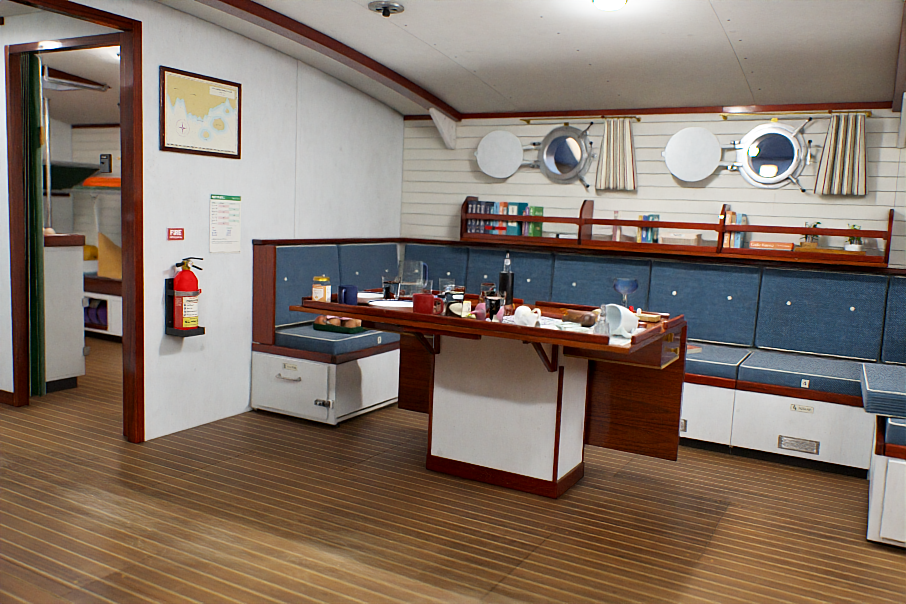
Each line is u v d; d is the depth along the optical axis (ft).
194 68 11.995
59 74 16.718
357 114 15.770
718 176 14.098
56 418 12.838
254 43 13.062
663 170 14.574
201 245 12.457
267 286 13.386
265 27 11.619
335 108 15.128
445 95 15.416
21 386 13.405
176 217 11.961
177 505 9.399
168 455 11.218
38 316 13.364
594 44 11.656
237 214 13.073
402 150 17.360
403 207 17.500
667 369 10.417
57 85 18.550
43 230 13.465
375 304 10.002
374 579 7.730
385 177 16.869
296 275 14.151
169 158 11.739
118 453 11.212
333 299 10.773
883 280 12.742
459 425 10.765
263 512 9.292
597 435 10.988
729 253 13.493
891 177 12.762
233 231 13.029
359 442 12.229
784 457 12.024
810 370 11.987
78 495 9.575
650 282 14.633
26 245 13.394
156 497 9.617
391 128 16.894
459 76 14.077
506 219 15.570
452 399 10.786
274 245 13.284
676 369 10.357
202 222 12.430
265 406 13.571
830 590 7.910
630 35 11.115
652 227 14.294
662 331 9.127
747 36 10.703
